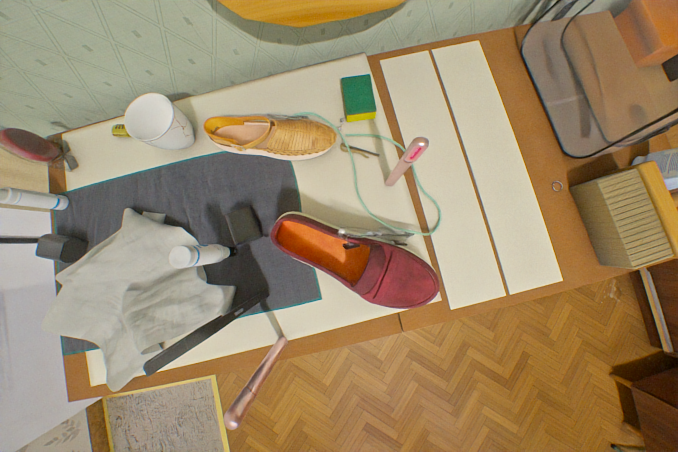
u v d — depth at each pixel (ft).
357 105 1.101
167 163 1.179
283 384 3.476
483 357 3.436
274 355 0.889
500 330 3.476
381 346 3.503
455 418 3.342
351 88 1.113
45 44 0.870
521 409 3.325
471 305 1.051
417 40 1.319
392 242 1.019
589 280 1.047
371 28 1.175
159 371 1.055
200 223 1.132
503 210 1.095
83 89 1.118
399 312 1.058
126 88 1.181
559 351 3.408
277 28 1.062
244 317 1.074
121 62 1.035
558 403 3.316
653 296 3.181
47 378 2.696
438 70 1.198
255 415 3.432
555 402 3.319
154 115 1.073
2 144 0.937
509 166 1.120
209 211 1.138
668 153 0.965
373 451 3.321
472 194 1.109
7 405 2.301
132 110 0.983
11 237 2.845
